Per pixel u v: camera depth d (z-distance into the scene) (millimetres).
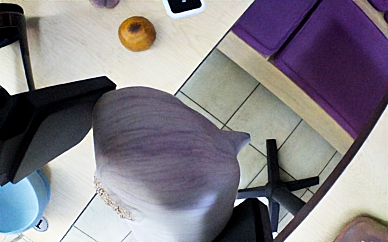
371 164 394
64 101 53
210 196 67
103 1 306
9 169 51
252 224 69
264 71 887
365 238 401
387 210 407
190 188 58
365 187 396
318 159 1175
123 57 343
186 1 334
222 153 73
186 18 348
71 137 73
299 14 668
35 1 323
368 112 702
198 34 351
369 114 702
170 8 332
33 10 324
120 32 316
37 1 323
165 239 71
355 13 685
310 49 670
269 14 650
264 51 680
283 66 681
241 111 1121
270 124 1138
